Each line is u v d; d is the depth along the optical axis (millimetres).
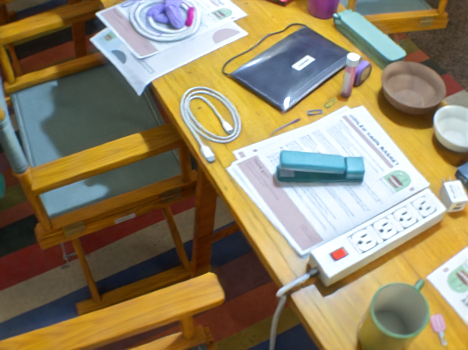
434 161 983
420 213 870
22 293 1603
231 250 1724
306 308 801
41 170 1087
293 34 1178
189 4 1246
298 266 846
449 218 905
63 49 2318
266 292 1636
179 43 1170
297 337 1547
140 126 1470
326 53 1125
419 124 1040
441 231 888
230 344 1530
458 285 824
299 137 1009
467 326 781
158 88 1083
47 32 2394
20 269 1654
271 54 1122
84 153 1117
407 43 2393
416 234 877
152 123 1477
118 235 1747
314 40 1158
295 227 888
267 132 1016
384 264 849
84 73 1569
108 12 1240
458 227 893
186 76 1106
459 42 2418
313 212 907
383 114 1053
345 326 784
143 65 1125
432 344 764
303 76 1078
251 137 1008
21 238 1725
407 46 2379
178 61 1133
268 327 1565
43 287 1620
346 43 1186
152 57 1141
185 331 1019
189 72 1114
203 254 1453
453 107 1010
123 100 1524
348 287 824
